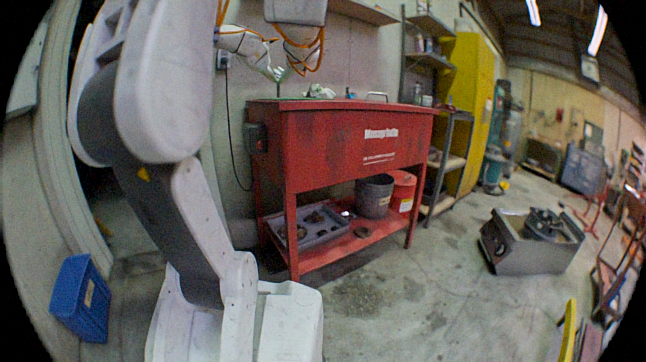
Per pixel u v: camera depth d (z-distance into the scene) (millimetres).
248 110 920
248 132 651
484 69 1248
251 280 435
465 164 1477
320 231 1064
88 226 621
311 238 1022
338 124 627
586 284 433
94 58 104
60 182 388
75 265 429
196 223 275
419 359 563
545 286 675
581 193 1878
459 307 774
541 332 410
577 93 1526
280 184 646
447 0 1314
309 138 592
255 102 704
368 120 686
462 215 1587
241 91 864
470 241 1255
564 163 2151
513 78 2966
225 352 258
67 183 456
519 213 1059
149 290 744
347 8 843
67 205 439
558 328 346
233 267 378
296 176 617
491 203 1775
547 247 716
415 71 1397
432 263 1100
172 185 226
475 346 540
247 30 434
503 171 2728
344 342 682
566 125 2054
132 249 980
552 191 2072
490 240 1059
